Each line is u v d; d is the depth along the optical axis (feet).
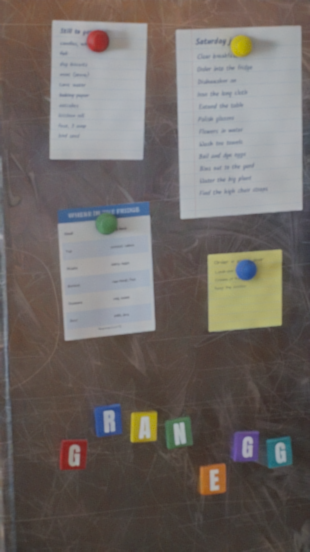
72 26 4.665
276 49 4.905
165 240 4.916
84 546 5.047
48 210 4.764
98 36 4.650
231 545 5.232
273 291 5.082
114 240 4.856
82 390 4.928
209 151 4.901
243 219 4.993
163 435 5.059
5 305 4.586
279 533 5.286
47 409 4.902
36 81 4.665
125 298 4.910
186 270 4.963
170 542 5.151
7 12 4.591
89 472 4.997
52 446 4.934
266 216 5.018
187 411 5.070
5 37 4.605
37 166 4.722
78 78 4.706
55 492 4.971
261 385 5.142
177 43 4.789
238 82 4.885
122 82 4.756
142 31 4.743
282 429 5.205
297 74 4.948
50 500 4.971
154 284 4.935
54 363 4.877
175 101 4.829
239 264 5.002
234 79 4.878
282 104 4.952
